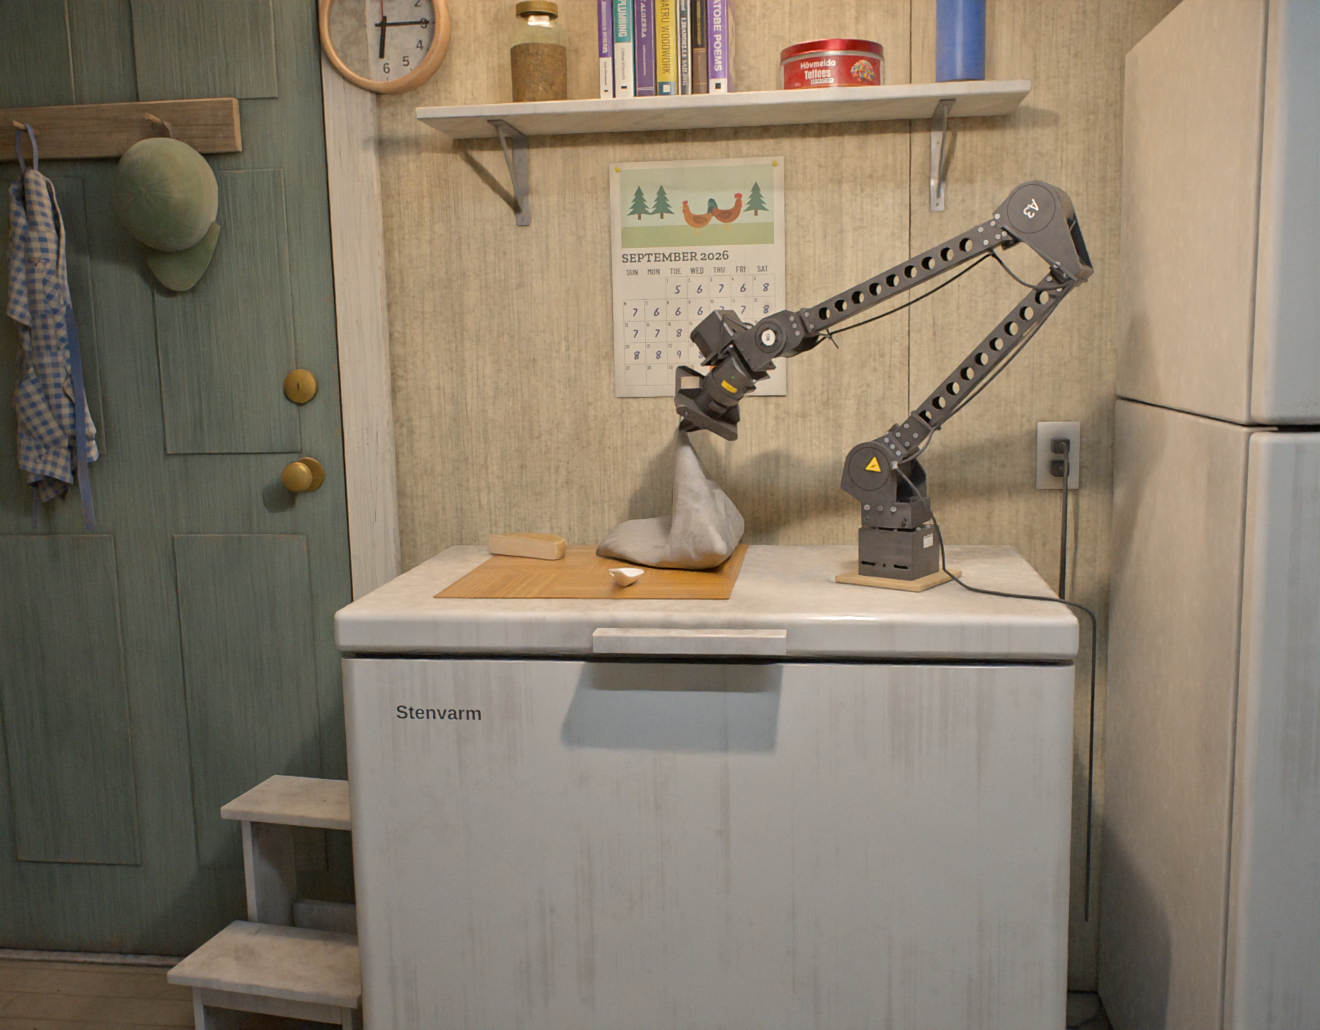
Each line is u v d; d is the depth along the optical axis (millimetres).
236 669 2315
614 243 2135
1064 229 1514
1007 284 2067
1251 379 1390
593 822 1607
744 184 2094
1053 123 2022
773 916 1594
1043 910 1548
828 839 1570
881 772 1549
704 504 1804
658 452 2182
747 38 2063
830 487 2153
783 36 2055
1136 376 1881
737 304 2124
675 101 1896
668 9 1897
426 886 1650
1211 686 1518
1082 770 2168
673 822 1593
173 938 2419
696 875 1599
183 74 2165
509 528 2237
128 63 2180
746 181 2093
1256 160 1358
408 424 2233
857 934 1583
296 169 2169
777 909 1592
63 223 2232
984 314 2078
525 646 1580
